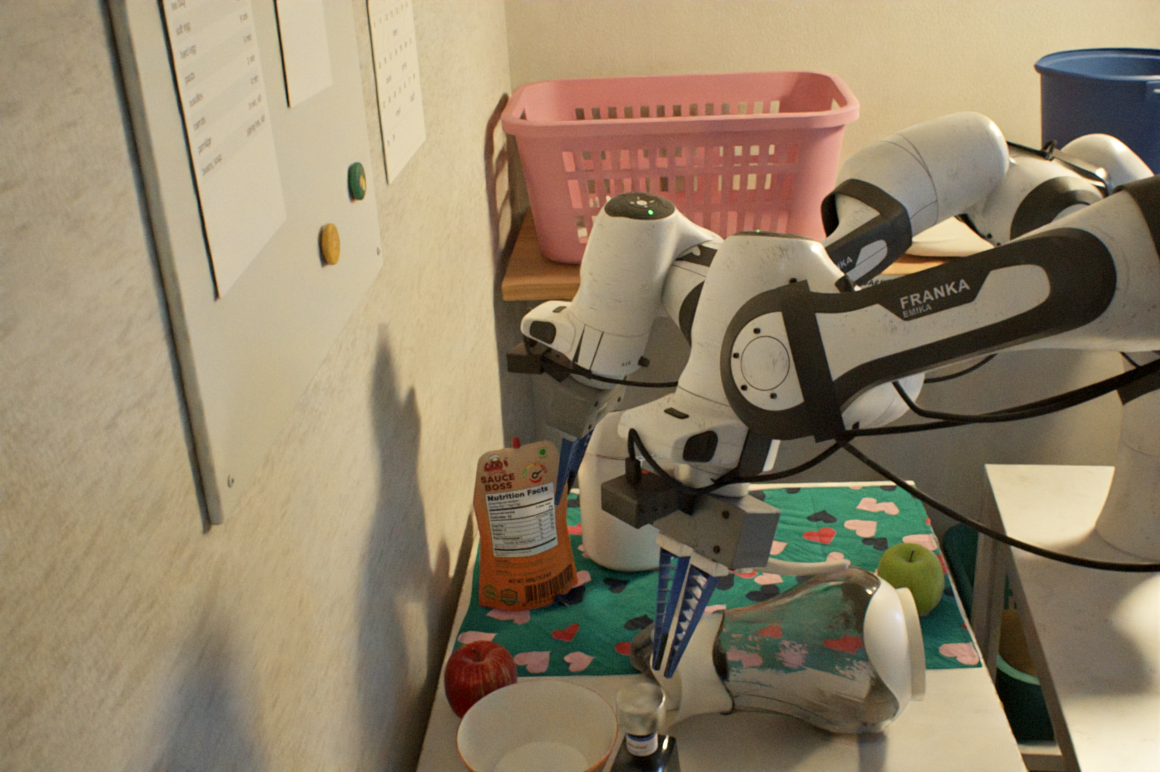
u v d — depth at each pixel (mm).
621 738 1240
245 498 808
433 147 1501
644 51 2249
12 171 530
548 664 1353
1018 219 1354
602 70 2264
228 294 758
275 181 848
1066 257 748
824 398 810
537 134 1905
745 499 975
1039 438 2535
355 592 1080
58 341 566
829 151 1941
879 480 2584
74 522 577
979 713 1252
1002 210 1377
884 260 1299
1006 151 1351
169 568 684
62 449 567
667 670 1015
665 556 1026
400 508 1268
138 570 644
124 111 642
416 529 1344
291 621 898
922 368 788
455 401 1609
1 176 521
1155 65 2088
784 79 2203
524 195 2362
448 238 1588
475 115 1844
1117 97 1909
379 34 1215
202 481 732
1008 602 2601
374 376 1170
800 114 1882
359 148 1094
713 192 2264
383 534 1190
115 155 630
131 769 630
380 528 1179
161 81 665
